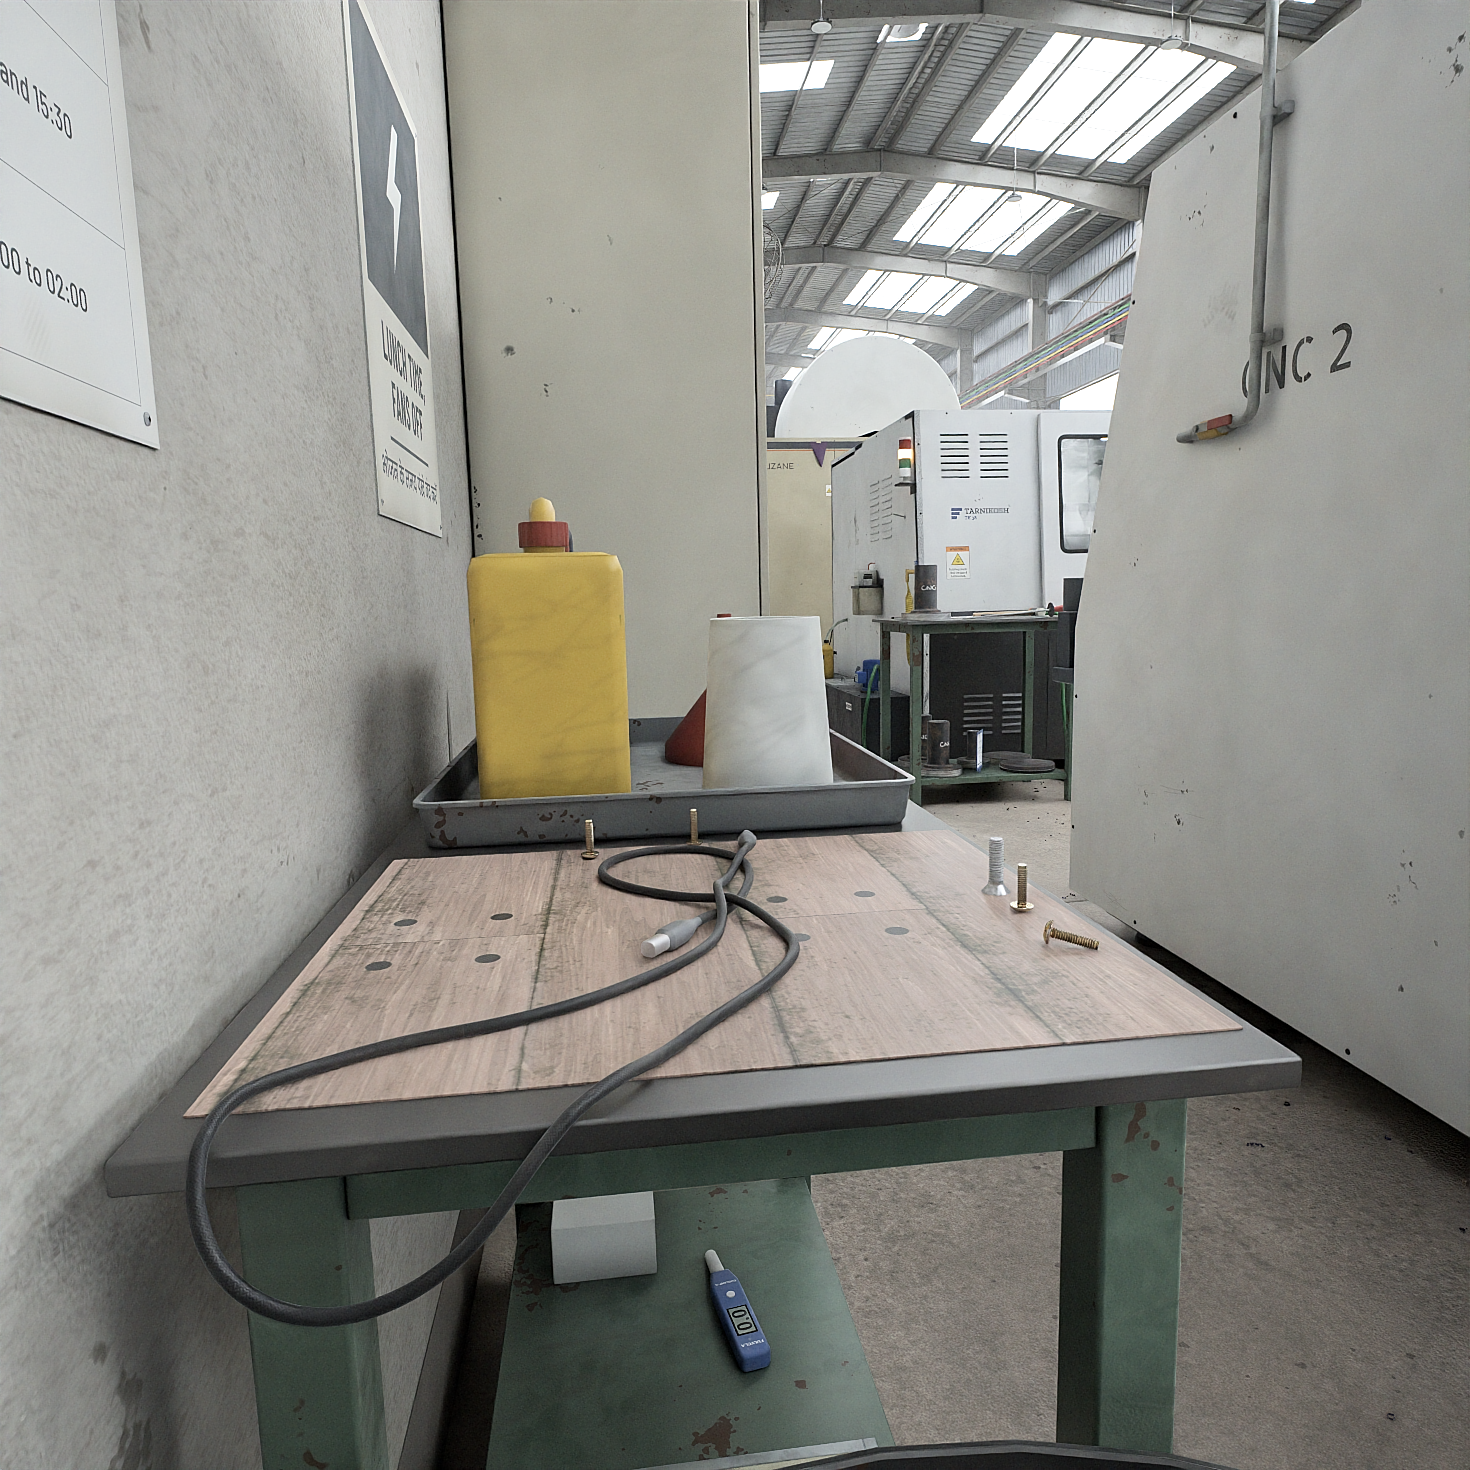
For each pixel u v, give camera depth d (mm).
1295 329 1730
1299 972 1787
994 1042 418
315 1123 368
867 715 4940
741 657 809
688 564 1632
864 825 816
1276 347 1780
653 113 1532
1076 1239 458
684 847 740
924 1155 423
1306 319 1702
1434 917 1486
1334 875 1690
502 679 788
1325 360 1662
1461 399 1403
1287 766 1797
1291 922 1803
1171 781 2173
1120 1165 431
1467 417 1394
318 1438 400
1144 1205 435
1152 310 2172
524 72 1501
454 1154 360
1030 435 4837
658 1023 445
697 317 1581
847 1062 405
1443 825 1463
